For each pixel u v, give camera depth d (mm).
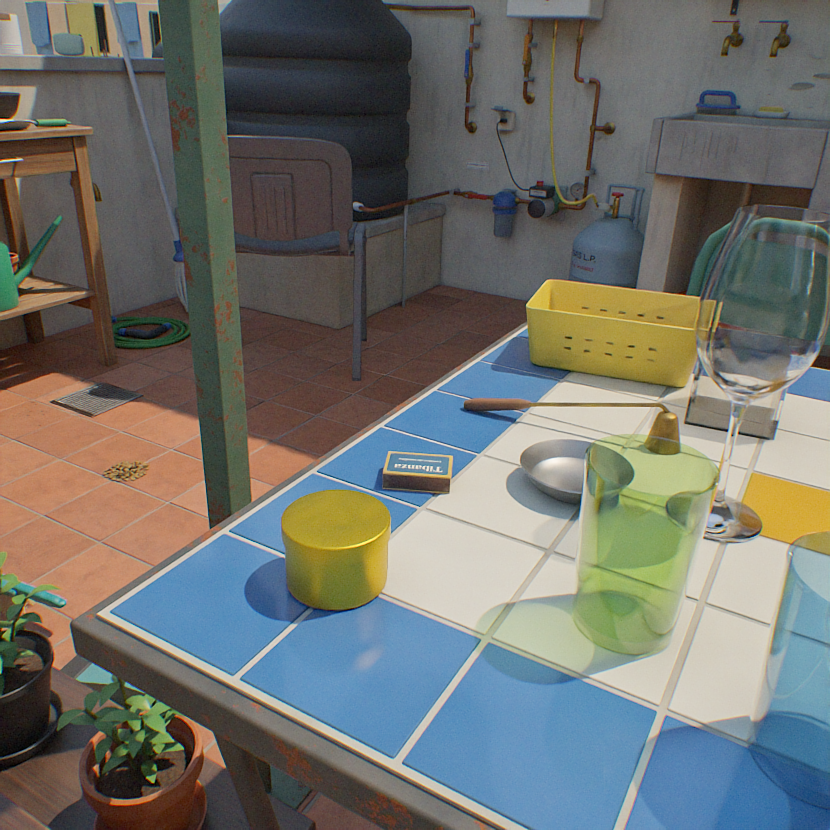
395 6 3340
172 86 721
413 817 346
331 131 2995
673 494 602
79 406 2383
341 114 2990
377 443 664
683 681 418
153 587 475
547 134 3307
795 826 339
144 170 3172
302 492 585
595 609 471
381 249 3278
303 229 2390
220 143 751
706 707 401
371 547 449
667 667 427
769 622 465
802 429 721
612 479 606
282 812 910
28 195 2757
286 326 3167
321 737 380
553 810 342
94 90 2885
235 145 2237
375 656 427
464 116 3468
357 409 2442
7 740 950
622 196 3240
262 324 3182
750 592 491
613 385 805
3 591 957
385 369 2764
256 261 3240
